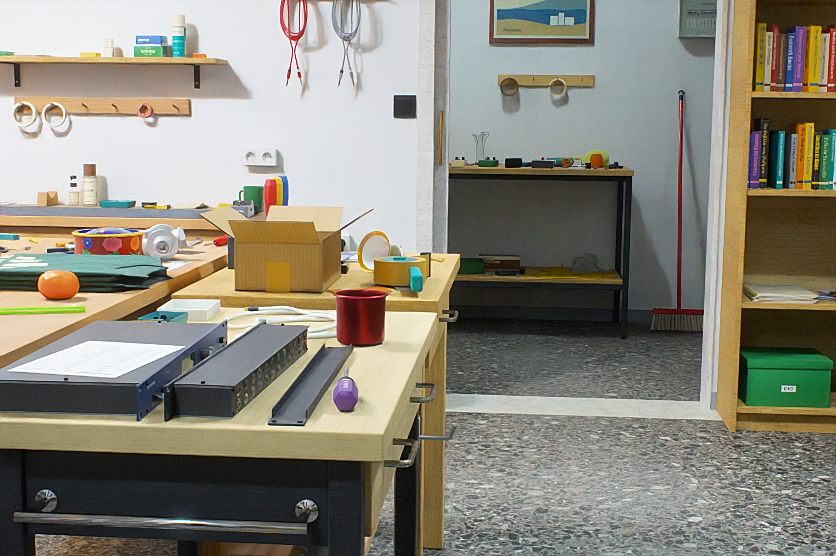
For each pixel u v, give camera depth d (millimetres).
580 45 6449
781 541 3164
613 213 6550
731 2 4411
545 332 6243
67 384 1449
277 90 4598
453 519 3308
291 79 4588
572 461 3885
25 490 1473
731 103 4404
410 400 1953
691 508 3426
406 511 2233
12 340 1712
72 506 1470
